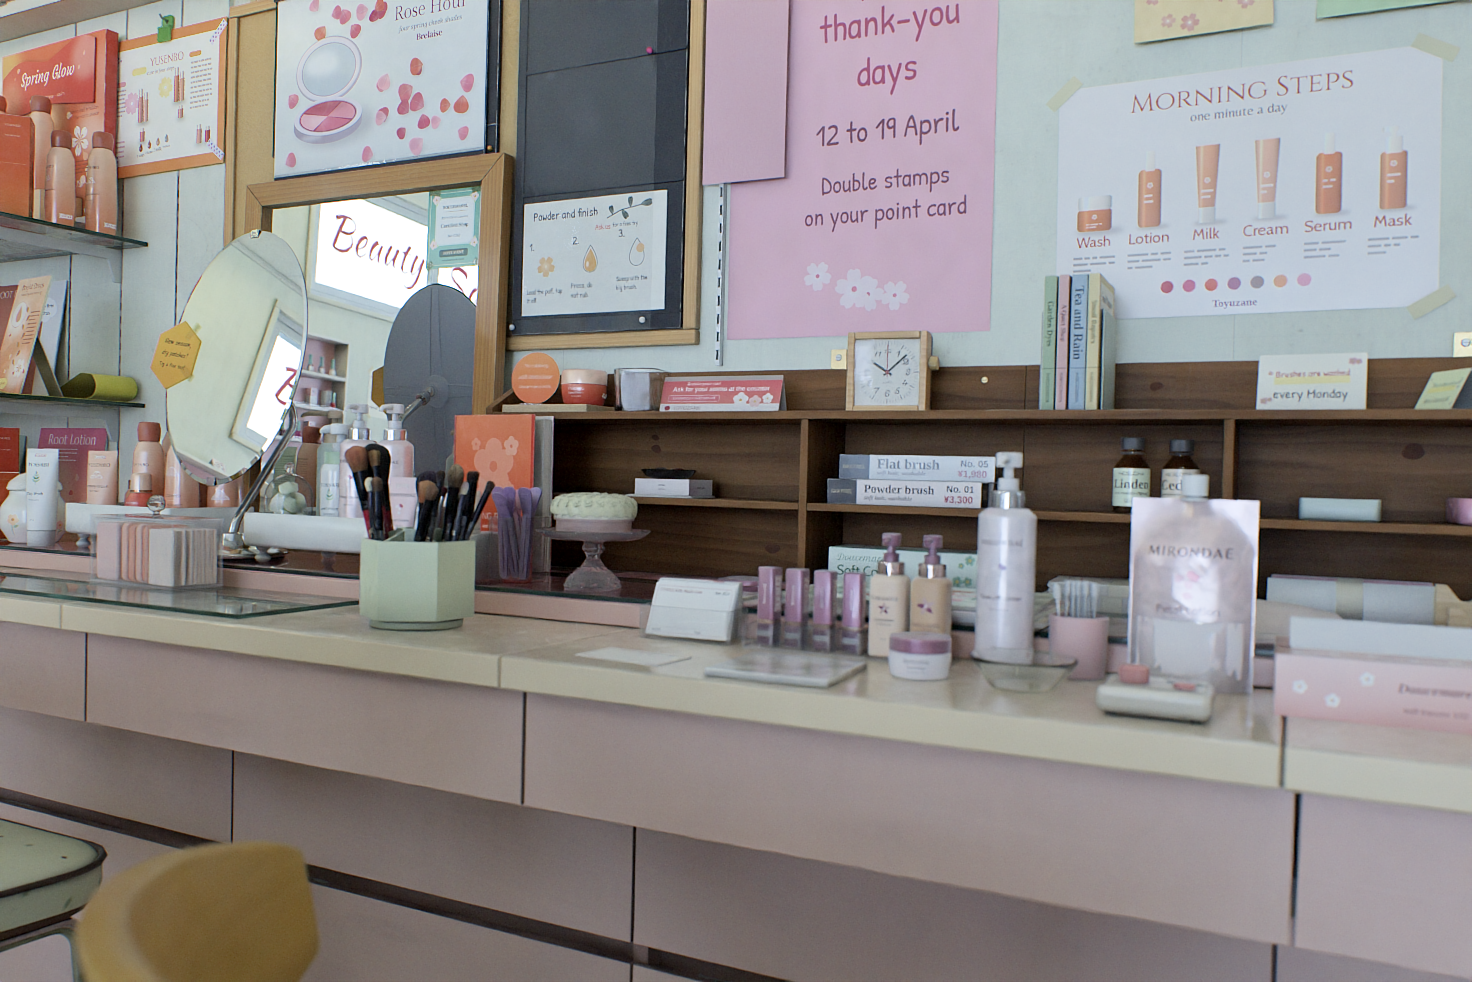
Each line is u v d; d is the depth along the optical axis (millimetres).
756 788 930
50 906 1235
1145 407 1317
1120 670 831
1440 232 1200
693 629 1134
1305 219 1257
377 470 1181
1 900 1192
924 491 1317
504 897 1316
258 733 1189
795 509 1378
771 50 1535
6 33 2268
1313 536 1239
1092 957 1021
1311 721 812
